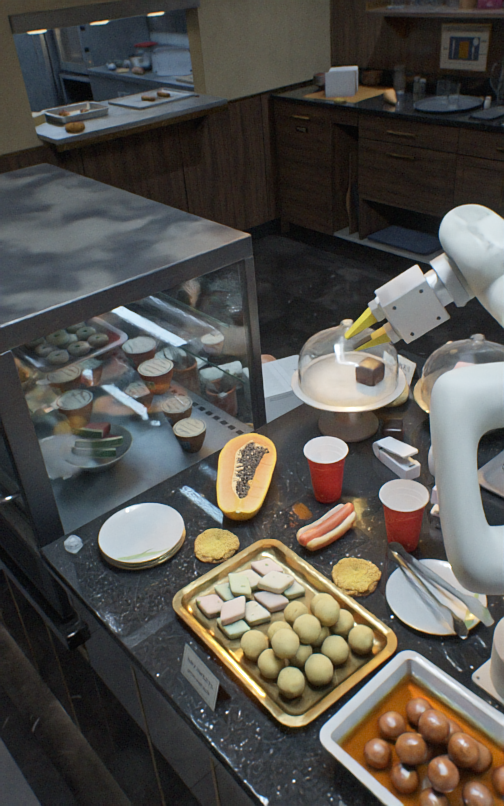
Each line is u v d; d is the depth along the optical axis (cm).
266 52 458.6
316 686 105.1
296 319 402.0
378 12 420.4
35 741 202.3
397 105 411.9
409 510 118.7
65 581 127.4
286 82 476.8
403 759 90.7
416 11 403.0
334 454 137.9
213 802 119.5
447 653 108.6
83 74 642.2
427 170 400.7
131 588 124.0
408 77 448.7
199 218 152.8
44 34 640.6
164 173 441.1
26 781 193.4
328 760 96.5
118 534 132.1
